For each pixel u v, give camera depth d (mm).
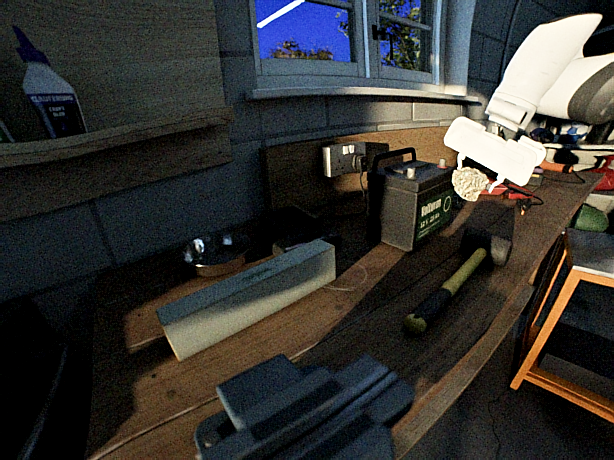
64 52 408
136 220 607
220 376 335
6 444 340
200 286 522
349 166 810
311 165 785
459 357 325
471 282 464
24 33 382
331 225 730
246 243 614
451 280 433
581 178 982
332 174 784
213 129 623
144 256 646
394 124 996
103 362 349
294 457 139
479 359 1018
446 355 332
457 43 1179
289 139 772
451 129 538
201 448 234
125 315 447
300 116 766
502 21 1234
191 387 318
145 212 614
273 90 646
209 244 636
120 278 561
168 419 276
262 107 693
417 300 441
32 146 361
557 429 919
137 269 593
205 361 358
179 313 347
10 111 397
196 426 269
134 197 588
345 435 149
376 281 500
